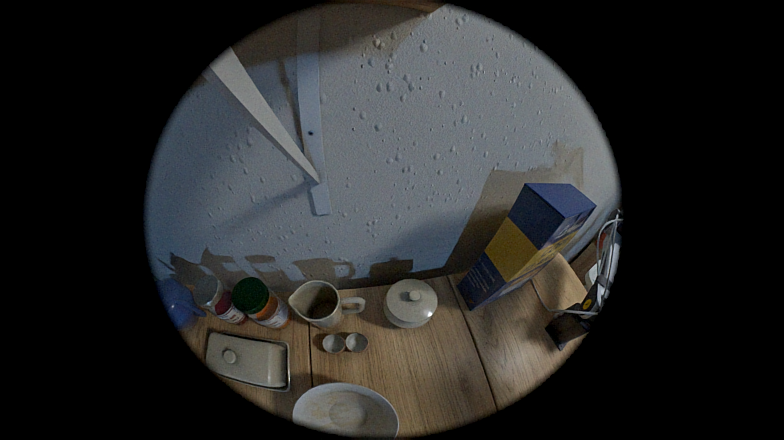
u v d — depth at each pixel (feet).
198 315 0.712
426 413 0.545
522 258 0.680
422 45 0.403
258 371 0.536
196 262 0.925
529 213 0.630
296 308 0.790
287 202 0.763
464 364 0.787
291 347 0.829
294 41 0.329
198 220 0.700
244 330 0.838
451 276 1.330
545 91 0.513
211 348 0.537
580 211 0.511
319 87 0.470
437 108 0.584
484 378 0.686
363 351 0.826
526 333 0.888
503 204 1.030
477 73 0.482
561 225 0.494
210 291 0.665
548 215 0.535
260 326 0.893
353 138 0.626
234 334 0.762
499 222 1.159
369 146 0.660
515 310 1.055
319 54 0.385
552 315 0.955
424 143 0.684
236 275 1.096
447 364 0.800
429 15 0.312
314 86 0.453
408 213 0.940
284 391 0.562
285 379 0.632
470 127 0.652
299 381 0.661
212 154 0.513
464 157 0.755
